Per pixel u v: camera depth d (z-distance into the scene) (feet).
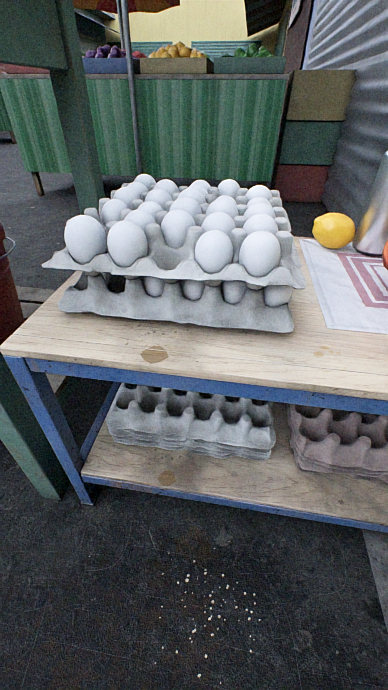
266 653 1.462
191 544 1.815
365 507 1.569
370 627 1.536
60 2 1.471
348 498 1.603
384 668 1.426
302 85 6.263
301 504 1.578
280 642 1.492
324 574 1.706
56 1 1.470
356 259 1.721
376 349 1.110
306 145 6.947
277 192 1.513
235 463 1.753
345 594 1.638
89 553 1.776
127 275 1.059
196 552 1.783
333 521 1.586
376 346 1.123
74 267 1.082
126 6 5.369
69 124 1.792
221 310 1.161
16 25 1.249
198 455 1.790
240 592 1.641
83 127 1.792
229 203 1.212
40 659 1.441
